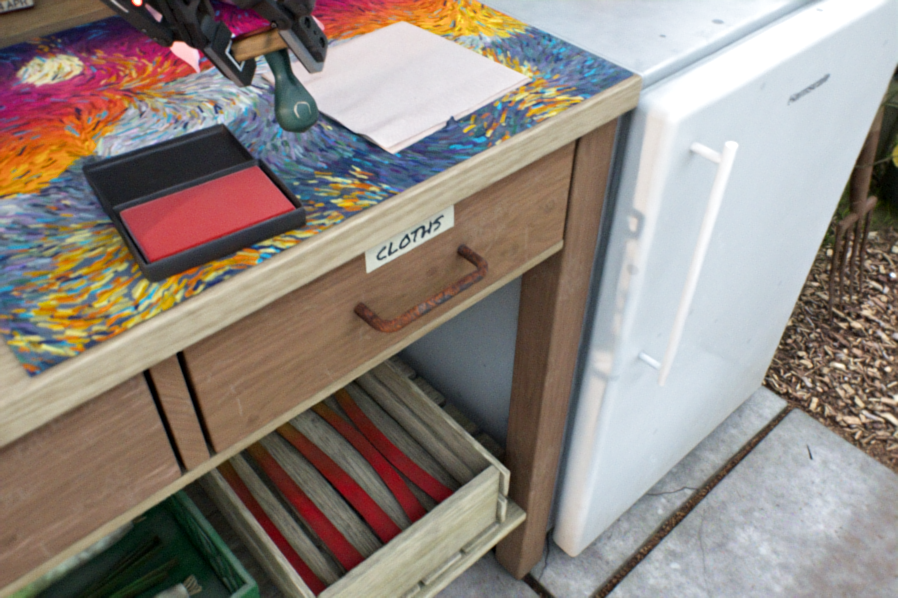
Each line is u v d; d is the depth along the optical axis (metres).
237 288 0.504
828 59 0.897
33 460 0.487
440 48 0.729
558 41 0.751
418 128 0.627
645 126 0.750
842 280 1.708
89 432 0.506
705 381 1.245
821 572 1.302
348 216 0.549
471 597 1.266
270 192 0.545
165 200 0.537
